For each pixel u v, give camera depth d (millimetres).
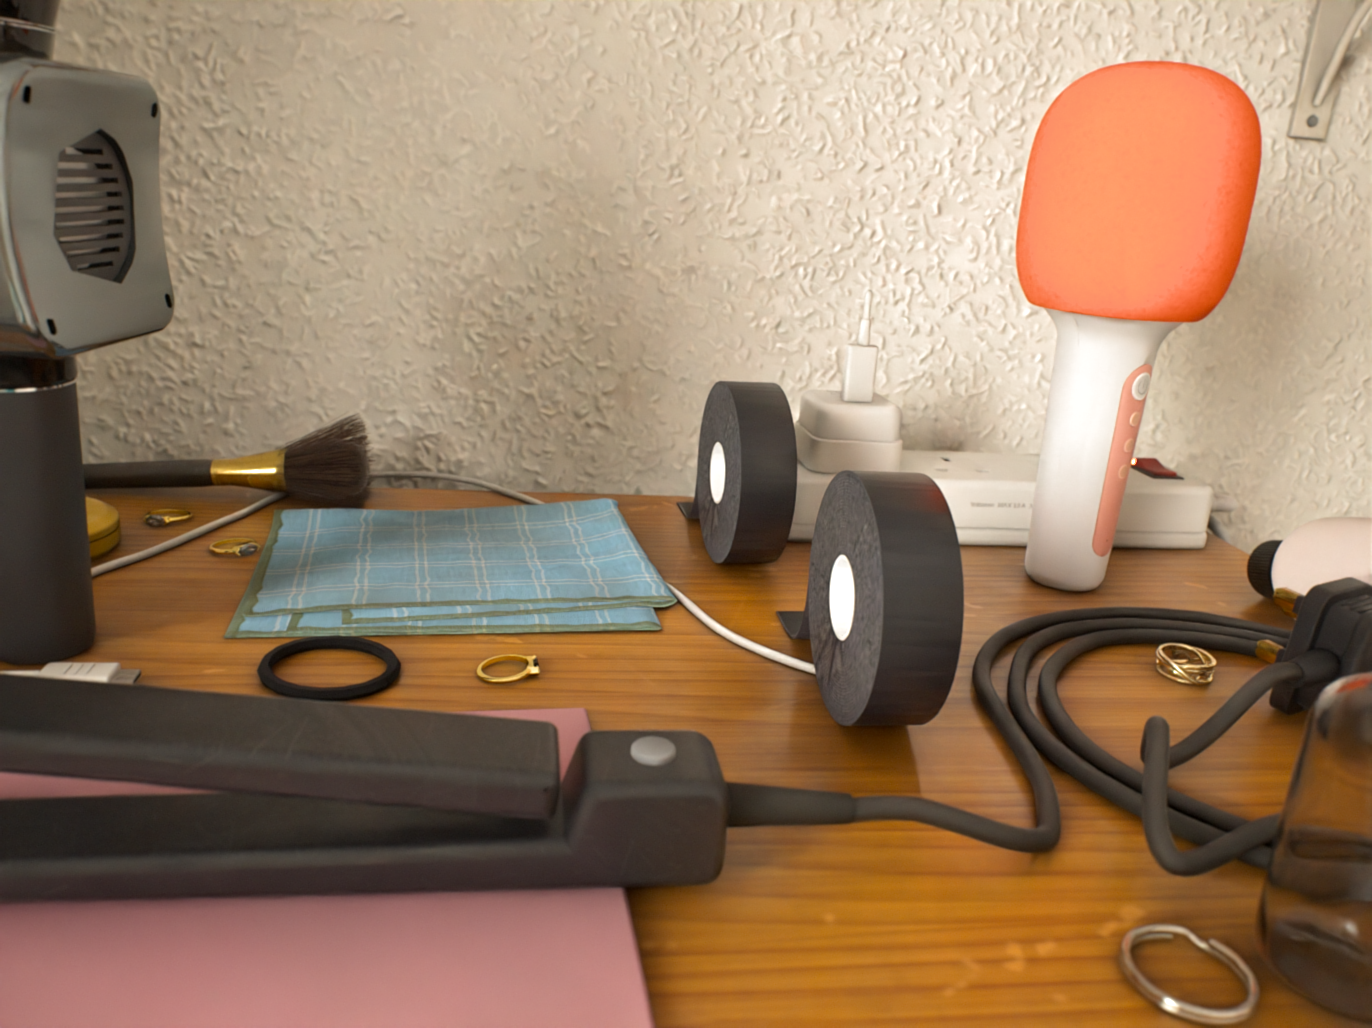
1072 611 455
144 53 521
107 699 244
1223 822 308
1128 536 561
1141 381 464
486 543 488
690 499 594
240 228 552
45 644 354
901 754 341
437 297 577
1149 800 284
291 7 525
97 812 253
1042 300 459
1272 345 658
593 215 575
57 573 350
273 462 531
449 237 568
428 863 248
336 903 248
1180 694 399
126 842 243
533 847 252
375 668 371
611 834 253
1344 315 658
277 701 256
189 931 236
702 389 614
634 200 576
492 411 600
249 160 543
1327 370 668
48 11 310
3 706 234
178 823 251
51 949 228
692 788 253
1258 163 427
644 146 568
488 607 421
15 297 291
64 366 338
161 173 539
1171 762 337
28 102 285
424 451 601
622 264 586
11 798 258
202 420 579
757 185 583
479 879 251
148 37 520
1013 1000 240
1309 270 646
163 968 225
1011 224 610
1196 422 666
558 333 592
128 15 516
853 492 344
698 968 242
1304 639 375
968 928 262
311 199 553
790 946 251
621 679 377
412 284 573
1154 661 426
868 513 328
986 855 292
